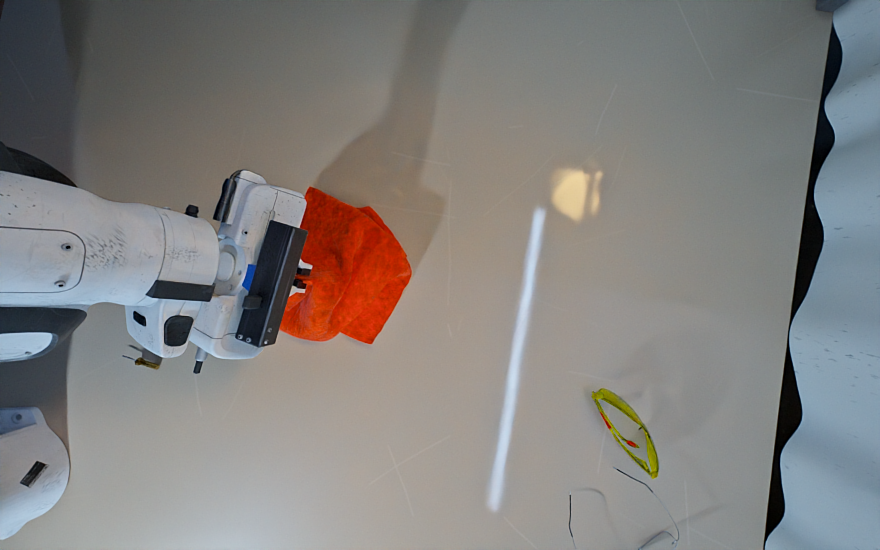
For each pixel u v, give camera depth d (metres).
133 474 0.561
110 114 0.580
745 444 0.564
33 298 0.256
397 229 0.575
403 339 0.569
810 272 0.658
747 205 0.577
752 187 0.578
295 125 0.580
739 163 0.579
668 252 0.574
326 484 0.561
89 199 0.272
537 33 0.586
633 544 0.559
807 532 0.525
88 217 0.263
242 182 0.382
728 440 0.564
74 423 0.564
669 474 0.562
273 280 0.366
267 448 0.563
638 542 0.559
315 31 0.585
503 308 0.571
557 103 0.582
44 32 0.584
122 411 0.564
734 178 0.578
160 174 0.577
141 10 0.586
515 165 0.578
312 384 0.566
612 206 0.576
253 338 0.367
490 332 0.569
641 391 0.567
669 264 0.573
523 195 0.577
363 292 0.542
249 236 0.390
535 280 0.572
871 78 0.524
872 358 0.463
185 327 0.344
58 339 0.296
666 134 0.580
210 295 0.342
